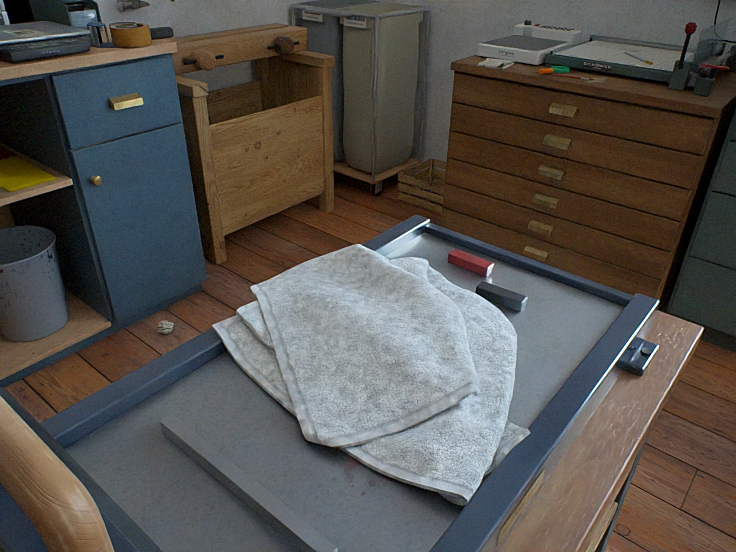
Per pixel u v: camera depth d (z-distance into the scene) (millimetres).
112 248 1797
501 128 2101
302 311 624
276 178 2481
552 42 2189
